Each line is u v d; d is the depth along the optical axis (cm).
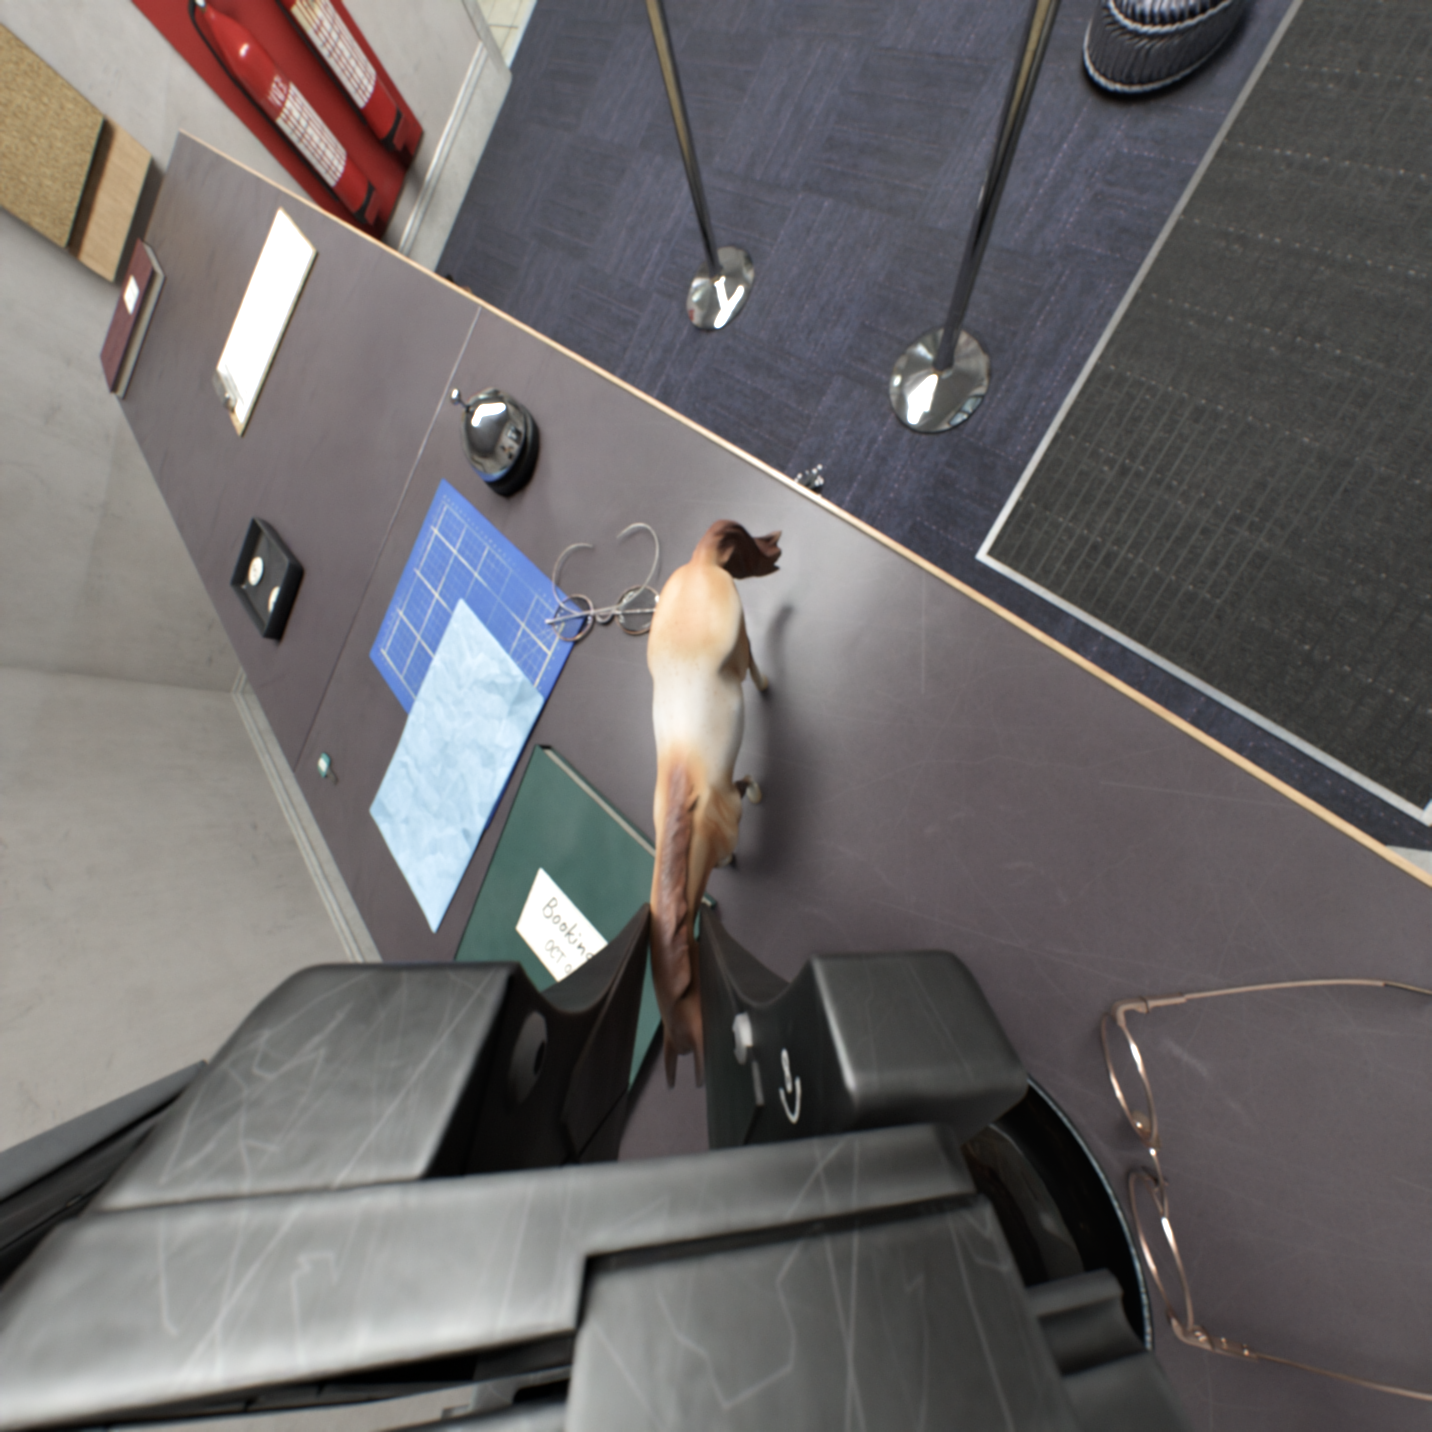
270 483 56.0
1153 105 94.5
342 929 163.2
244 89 137.5
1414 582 73.1
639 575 31.2
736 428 129.4
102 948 116.1
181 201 82.9
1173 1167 17.8
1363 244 79.0
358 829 41.8
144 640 179.5
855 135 122.4
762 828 26.1
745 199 135.3
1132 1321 13.5
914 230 113.4
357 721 43.4
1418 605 72.7
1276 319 83.1
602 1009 6.3
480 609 37.2
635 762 30.0
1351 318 78.8
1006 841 21.2
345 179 156.3
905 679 23.7
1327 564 77.6
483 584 37.3
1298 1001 16.8
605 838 28.2
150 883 134.2
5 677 149.9
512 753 33.9
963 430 104.7
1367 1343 15.4
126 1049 105.7
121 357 83.2
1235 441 84.2
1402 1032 15.7
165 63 125.3
